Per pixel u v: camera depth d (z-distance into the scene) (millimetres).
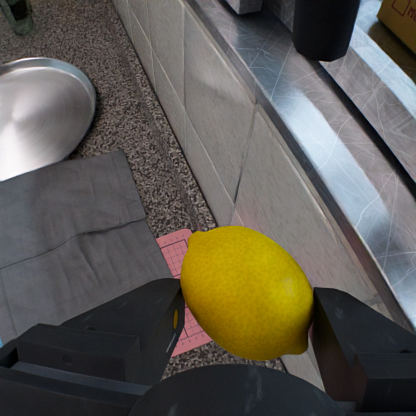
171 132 558
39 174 563
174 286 158
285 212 261
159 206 572
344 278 208
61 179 580
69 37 782
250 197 323
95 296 491
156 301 140
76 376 87
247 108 261
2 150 612
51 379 82
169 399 62
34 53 751
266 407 56
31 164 599
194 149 468
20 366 88
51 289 491
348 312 133
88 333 98
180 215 566
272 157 250
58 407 78
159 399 64
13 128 638
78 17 825
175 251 533
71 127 643
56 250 519
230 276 138
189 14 308
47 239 531
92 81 706
